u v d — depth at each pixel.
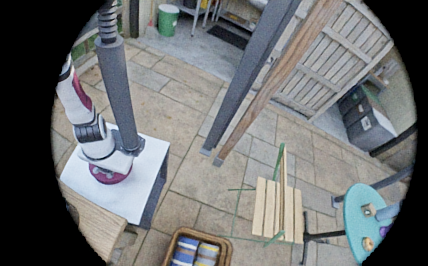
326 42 1.653
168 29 2.318
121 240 0.629
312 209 1.628
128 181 0.634
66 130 1.153
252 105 0.869
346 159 2.340
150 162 0.713
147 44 2.139
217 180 1.437
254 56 0.767
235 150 1.691
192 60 2.287
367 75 2.732
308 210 1.600
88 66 1.322
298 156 1.988
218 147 1.633
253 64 0.799
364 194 0.976
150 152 0.738
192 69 2.174
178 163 1.394
